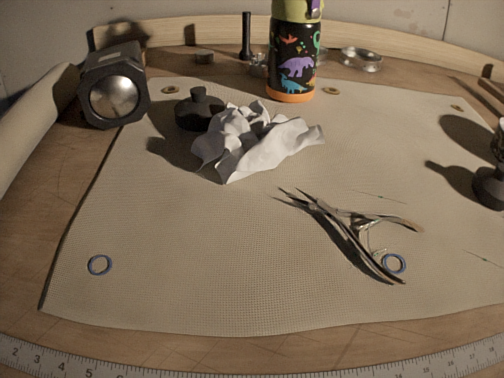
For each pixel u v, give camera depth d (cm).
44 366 19.0
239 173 34.1
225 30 66.1
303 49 41.1
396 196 33.5
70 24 63.8
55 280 25.1
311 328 23.0
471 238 28.9
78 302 23.8
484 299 23.3
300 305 24.5
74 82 47.0
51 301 23.5
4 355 18.8
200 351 21.7
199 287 25.7
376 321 23.1
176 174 35.6
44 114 39.2
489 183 31.6
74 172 36.0
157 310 23.9
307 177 35.5
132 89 39.2
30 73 71.7
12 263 26.0
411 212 31.7
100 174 35.5
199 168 36.3
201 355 21.5
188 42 68.0
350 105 48.0
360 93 51.4
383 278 26.1
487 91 55.4
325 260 27.6
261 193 33.6
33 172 36.1
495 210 31.6
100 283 25.4
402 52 67.4
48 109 40.1
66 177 35.3
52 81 42.3
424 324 22.6
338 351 21.6
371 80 56.3
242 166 33.2
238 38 67.5
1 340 19.7
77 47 68.5
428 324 22.5
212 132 34.9
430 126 45.0
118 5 62.1
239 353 21.7
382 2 61.0
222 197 33.1
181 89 50.8
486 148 41.8
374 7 62.1
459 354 19.9
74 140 41.0
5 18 58.6
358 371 20.2
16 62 68.6
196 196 33.2
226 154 33.6
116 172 35.8
